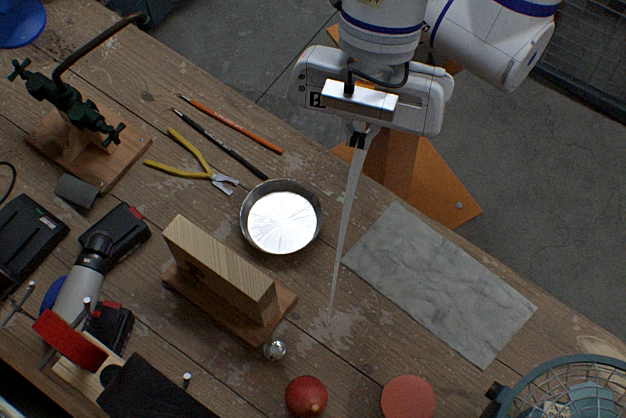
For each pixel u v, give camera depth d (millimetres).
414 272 1615
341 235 1313
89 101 1587
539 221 2615
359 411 1525
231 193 1678
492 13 1572
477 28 1602
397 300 1596
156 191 1688
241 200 1677
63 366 1055
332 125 2748
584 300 2522
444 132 2732
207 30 2888
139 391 665
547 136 2720
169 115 1749
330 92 1067
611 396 1370
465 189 2645
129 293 1612
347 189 1221
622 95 2770
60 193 1682
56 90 1547
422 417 1465
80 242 1606
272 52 2852
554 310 1586
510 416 1495
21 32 1805
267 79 2814
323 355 1563
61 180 1688
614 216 2617
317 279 1616
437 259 1623
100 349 699
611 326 2492
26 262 1591
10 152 1725
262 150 1717
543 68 2705
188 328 1586
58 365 1056
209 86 1773
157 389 662
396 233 1643
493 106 2763
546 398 1527
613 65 2811
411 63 1098
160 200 1681
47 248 1619
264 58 2844
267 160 1708
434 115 1113
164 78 1782
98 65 1796
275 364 1558
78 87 1777
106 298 1609
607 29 2862
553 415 1383
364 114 1077
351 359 1559
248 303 1473
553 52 2833
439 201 2632
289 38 2870
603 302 2518
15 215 1626
